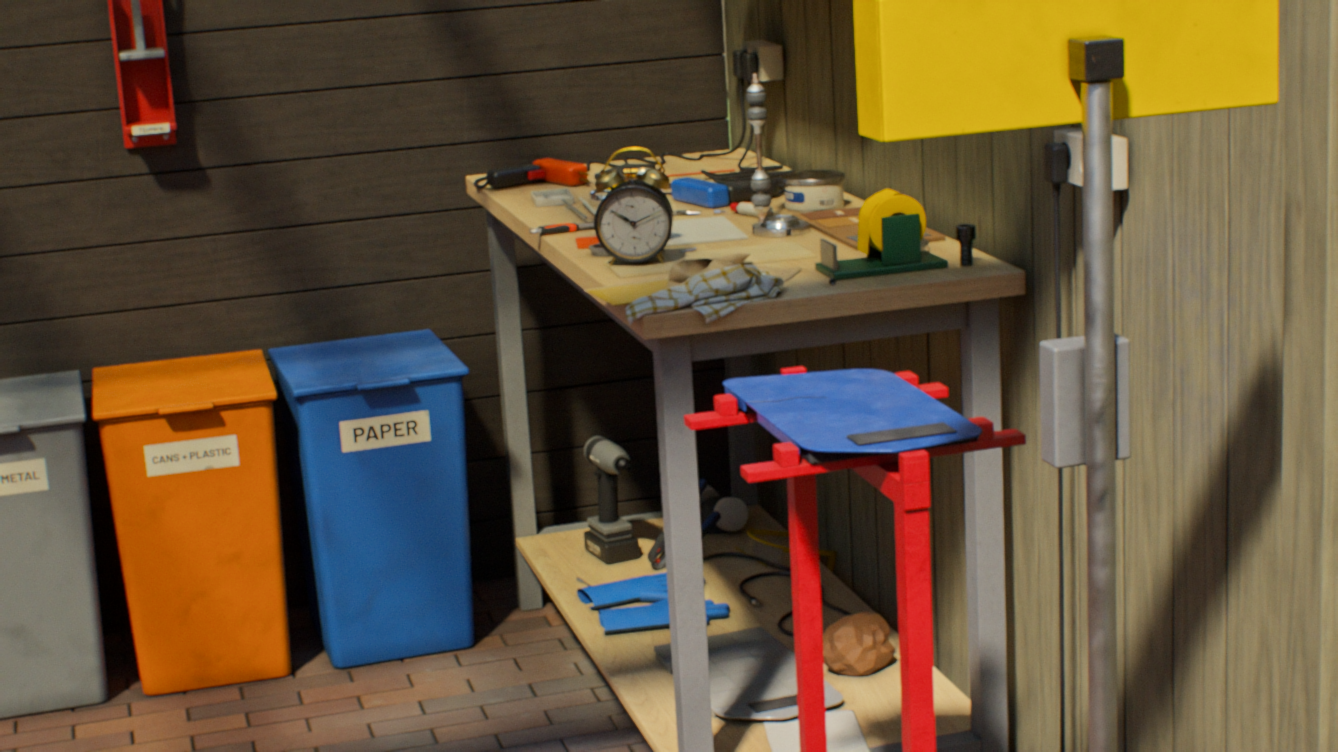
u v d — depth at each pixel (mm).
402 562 4296
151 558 4162
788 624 3967
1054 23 2026
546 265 4658
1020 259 3296
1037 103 2038
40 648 4148
